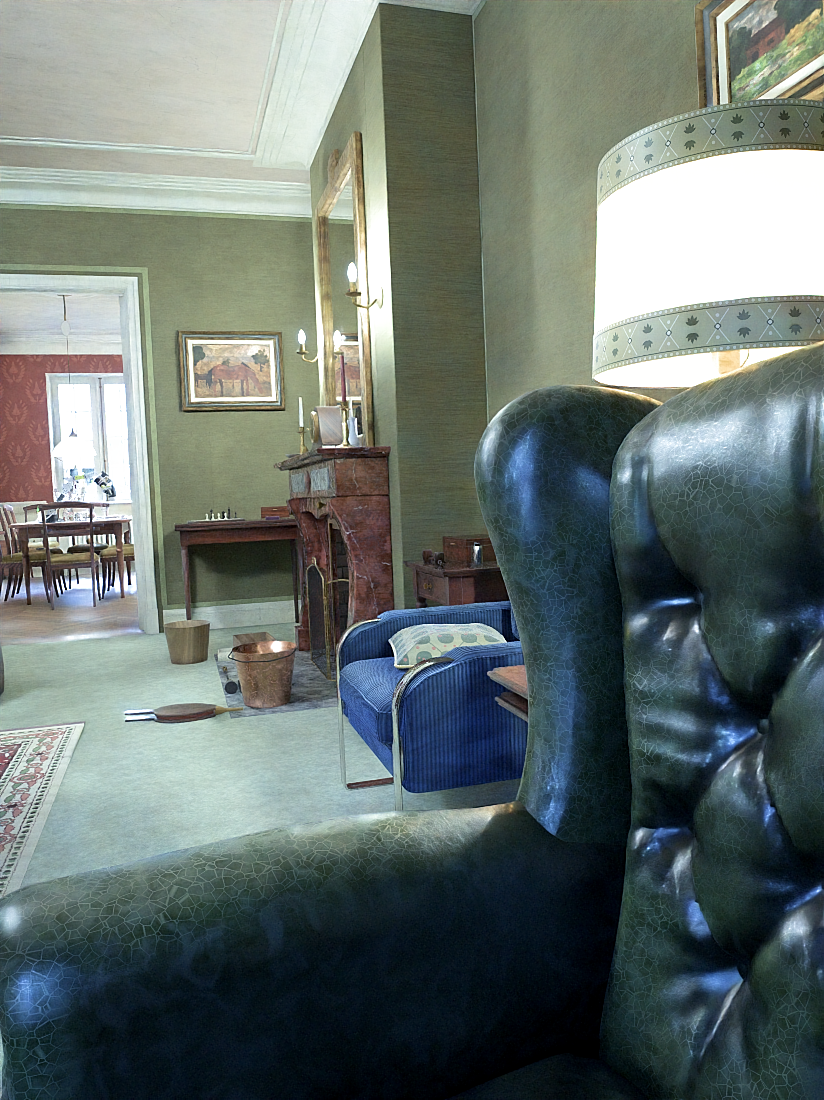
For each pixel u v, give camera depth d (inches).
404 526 130.19
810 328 45.81
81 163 189.46
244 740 116.93
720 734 23.35
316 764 105.24
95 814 90.68
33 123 167.87
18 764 108.42
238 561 221.44
